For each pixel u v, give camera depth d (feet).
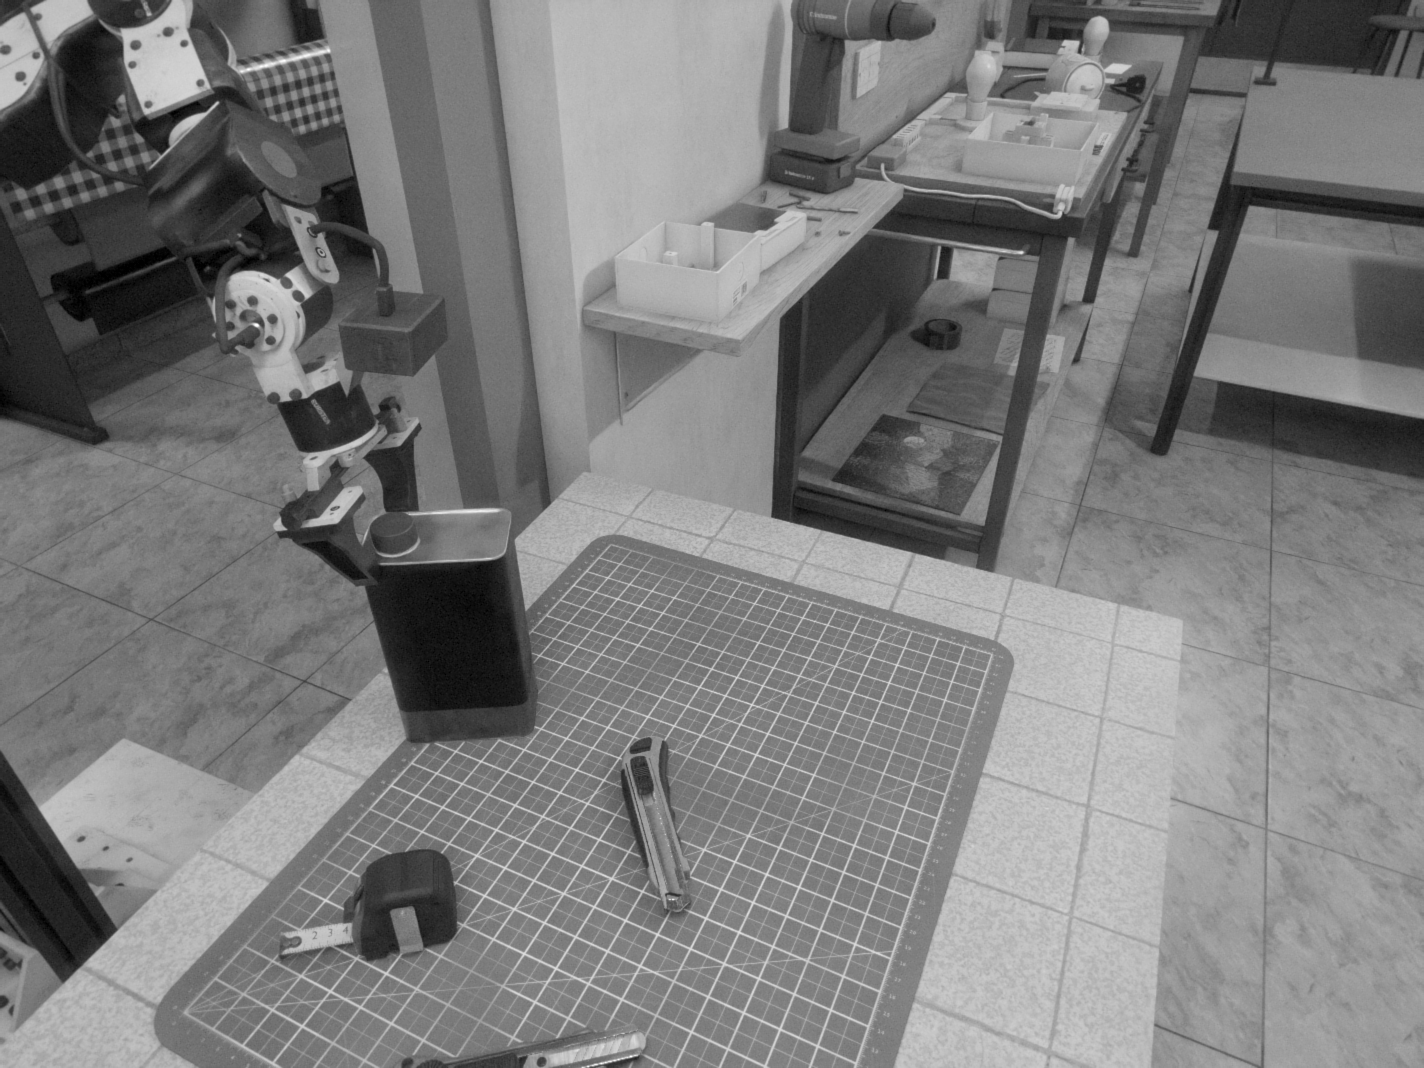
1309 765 5.710
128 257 8.817
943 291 9.829
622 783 2.494
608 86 3.417
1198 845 5.263
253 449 8.610
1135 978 2.127
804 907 2.255
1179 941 4.811
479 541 2.363
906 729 2.699
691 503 3.617
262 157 1.998
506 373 3.696
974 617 3.096
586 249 3.559
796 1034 2.019
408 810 2.478
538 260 3.556
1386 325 8.889
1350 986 4.624
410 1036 2.016
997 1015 2.061
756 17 4.346
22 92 2.024
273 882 2.310
